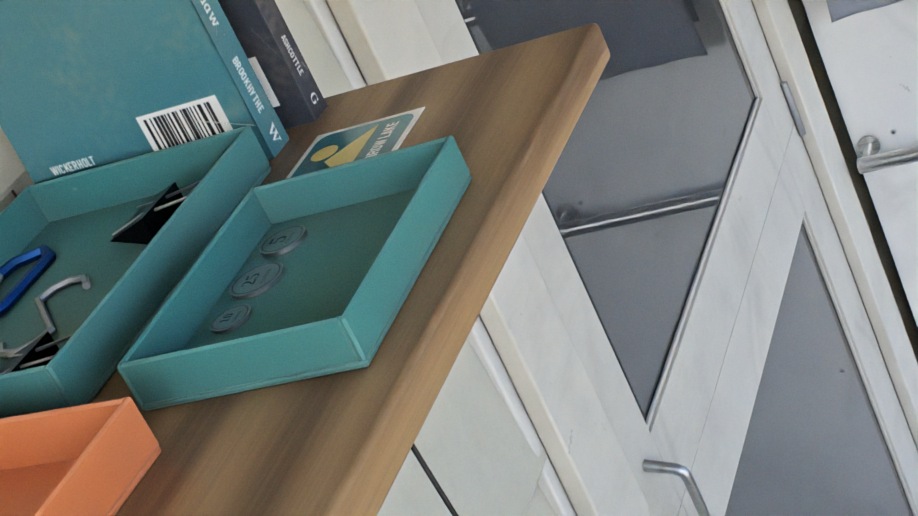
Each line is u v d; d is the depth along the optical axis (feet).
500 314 4.328
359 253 2.160
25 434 1.996
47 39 2.651
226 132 2.584
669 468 5.066
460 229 2.128
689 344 5.648
